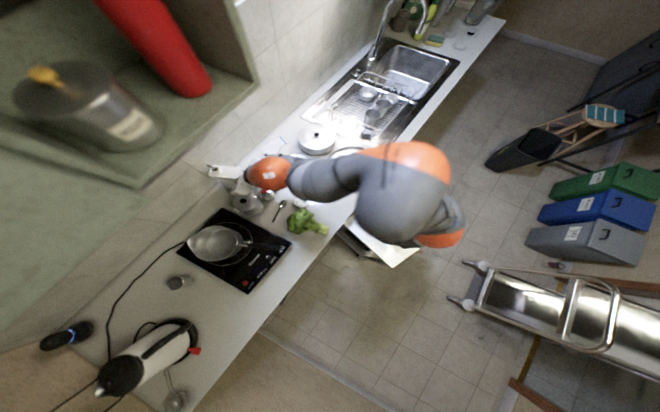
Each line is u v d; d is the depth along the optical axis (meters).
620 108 2.061
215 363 0.729
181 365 0.727
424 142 2.056
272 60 0.729
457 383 1.428
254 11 0.560
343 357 1.477
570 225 1.492
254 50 0.642
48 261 0.268
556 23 2.260
